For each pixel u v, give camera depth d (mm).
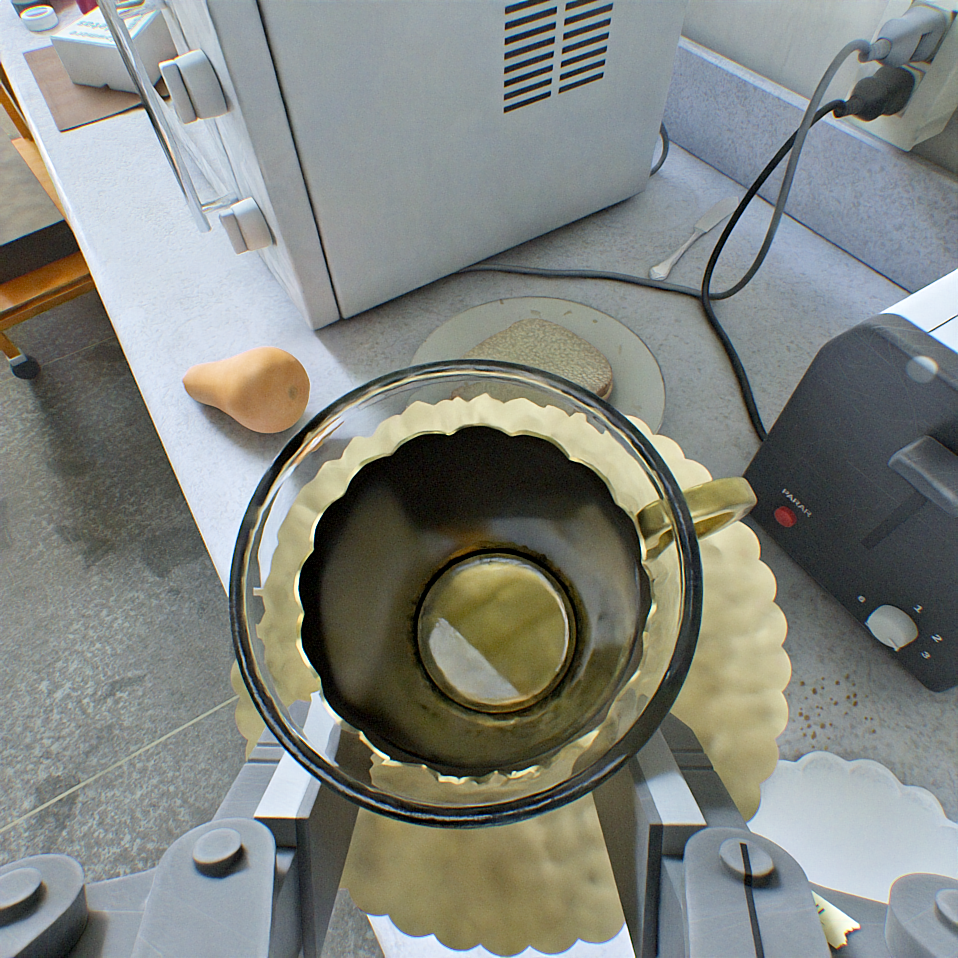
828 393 341
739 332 562
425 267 579
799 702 386
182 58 412
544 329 525
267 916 60
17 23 1028
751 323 567
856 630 409
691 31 665
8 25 1025
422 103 462
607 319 553
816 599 422
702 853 67
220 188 652
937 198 520
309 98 417
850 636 407
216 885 64
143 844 1149
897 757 367
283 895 70
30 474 1632
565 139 556
